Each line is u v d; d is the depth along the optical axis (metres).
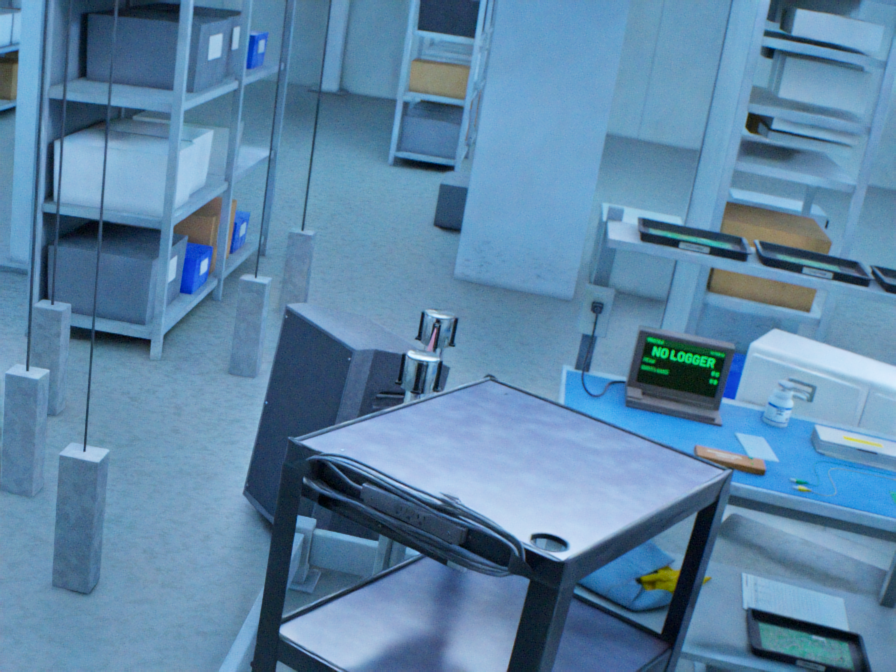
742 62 4.984
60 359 5.049
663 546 4.492
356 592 2.638
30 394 4.311
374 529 2.269
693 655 2.945
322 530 3.997
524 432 2.435
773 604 3.180
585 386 3.096
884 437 3.066
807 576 4.366
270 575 2.419
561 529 2.063
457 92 10.208
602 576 3.203
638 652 2.496
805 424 3.085
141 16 5.669
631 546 2.110
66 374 5.157
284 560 2.382
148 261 5.701
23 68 6.495
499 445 2.365
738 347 6.665
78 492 3.781
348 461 2.244
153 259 5.728
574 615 2.612
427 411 2.492
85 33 5.762
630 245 2.891
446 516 2.065
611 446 2.409
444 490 2.165
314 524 3.992
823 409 4.197
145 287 5.764
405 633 2.505
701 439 2.920
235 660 3.308
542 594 1.983
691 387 3.086
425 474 2.219
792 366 4.229
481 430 2.426
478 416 2.491
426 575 2.724
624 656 2.479
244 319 5.590
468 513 2.045
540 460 2.317
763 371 4.304
